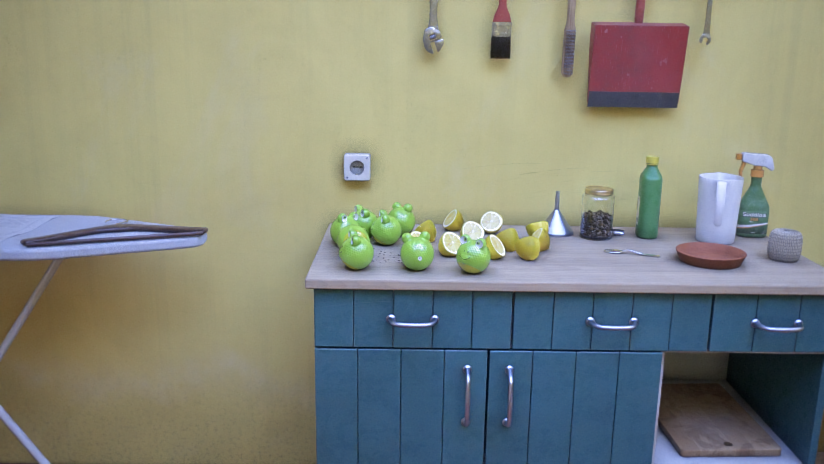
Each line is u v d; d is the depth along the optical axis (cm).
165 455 242.6
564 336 175.4
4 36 212.9
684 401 214.3
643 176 206.7
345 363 177.2
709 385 224.5
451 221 213.1
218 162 220.8
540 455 182.4
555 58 213.6
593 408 179.5
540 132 218.4
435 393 178.8
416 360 176.9
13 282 229.6
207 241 226.3
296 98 216.5
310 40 212.8
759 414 210.7
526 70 214.4
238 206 223.8
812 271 181.2
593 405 179.3
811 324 174.4
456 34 212.2
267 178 221.8
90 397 238.1
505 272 177.5
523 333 175.2
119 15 211.4
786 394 195.8
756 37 211.9
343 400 179.3
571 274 176.6
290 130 218.6
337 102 216.7
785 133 218.0
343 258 175.8
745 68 213.9
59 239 191.9
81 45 213.4
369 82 215.4
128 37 212.8
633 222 224.3
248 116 217.7
